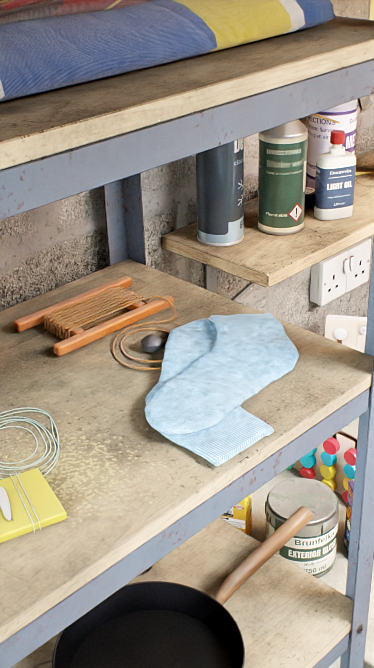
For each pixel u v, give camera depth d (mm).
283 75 650
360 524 1004
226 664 1026
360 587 1062
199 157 1162
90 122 534
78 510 733
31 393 894
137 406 867
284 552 1320
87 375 921
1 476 776
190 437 803
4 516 715
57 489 756
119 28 617
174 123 585
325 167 1240
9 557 686
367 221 1273
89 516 725
